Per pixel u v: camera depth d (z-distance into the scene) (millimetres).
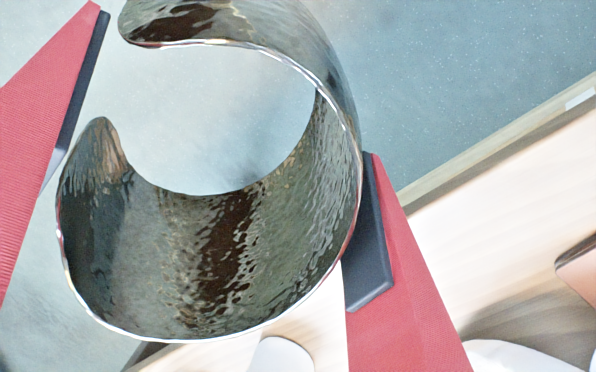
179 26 80
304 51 83
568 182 460
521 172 468
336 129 122
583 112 434
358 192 91
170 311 111
